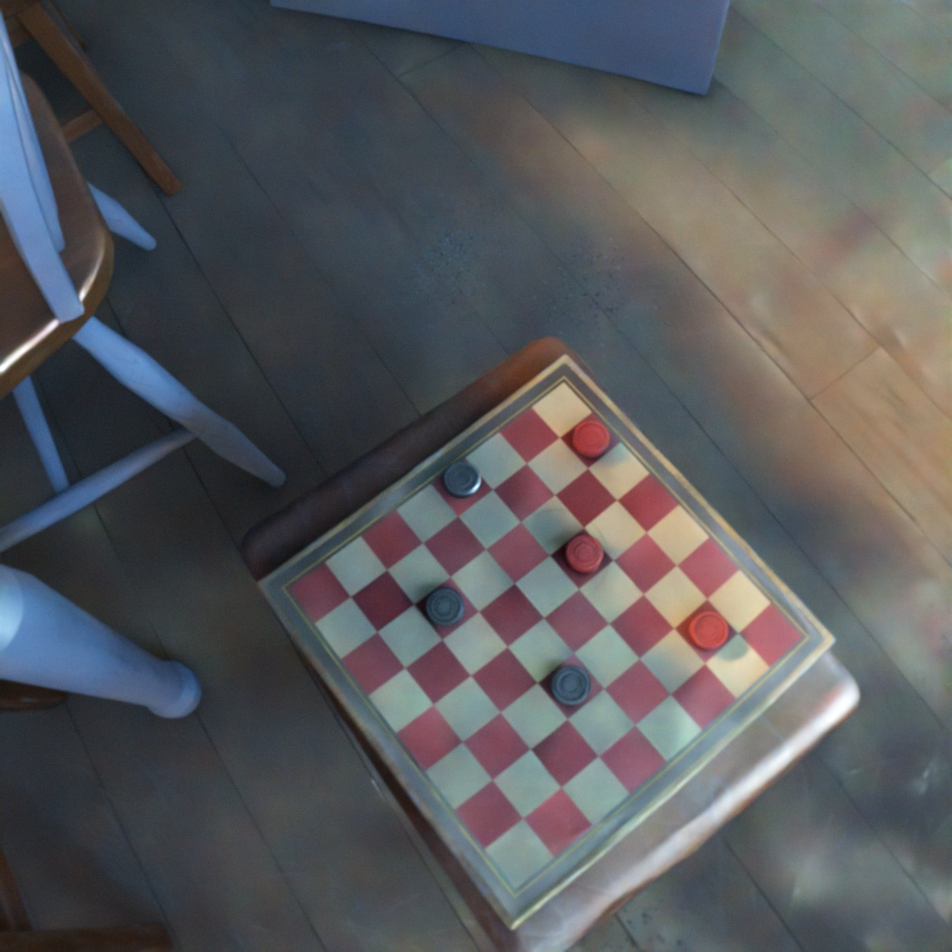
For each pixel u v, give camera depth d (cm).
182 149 141.2
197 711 99.7
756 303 118.3
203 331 124.5
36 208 56.9
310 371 119.9
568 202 129.0
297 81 145.8
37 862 92.4
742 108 134.8
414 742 61.4
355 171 135.3
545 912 56.0
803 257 121.0
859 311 116.2
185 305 126.8
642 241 124.7
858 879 83.9
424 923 86.7
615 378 115.2
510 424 72.6
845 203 124.7
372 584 67.4
